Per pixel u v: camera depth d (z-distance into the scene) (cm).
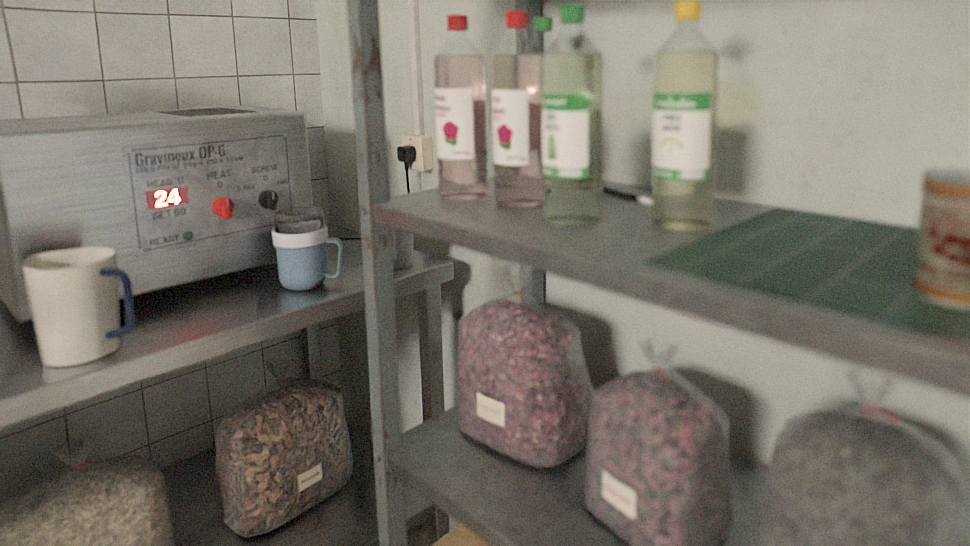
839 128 88.8
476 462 103.5
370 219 99.5
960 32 77.8
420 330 142.6
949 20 78.4
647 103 109.4
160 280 116.5
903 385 87.5
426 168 151.2
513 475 100.2
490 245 81.2
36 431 143.7
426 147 150.6
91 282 94.1
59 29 138.2
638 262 69.3
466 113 97.8
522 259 77.4
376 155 98.7
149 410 159.4
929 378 48.5
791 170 94.2
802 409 97.9
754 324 57.8
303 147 133.8
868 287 61.0
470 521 92.0
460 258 150.4
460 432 111.9
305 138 133.9
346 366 195.4
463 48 139.9
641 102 110.2
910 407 87.2
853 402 92.4
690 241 77.0
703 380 109.2
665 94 79.1
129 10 147.2
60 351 93.8
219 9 161.6
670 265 67.8
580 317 126.6
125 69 147.9
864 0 84.6
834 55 88.0
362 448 168.5
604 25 113.4
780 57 93.1
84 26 141.3
